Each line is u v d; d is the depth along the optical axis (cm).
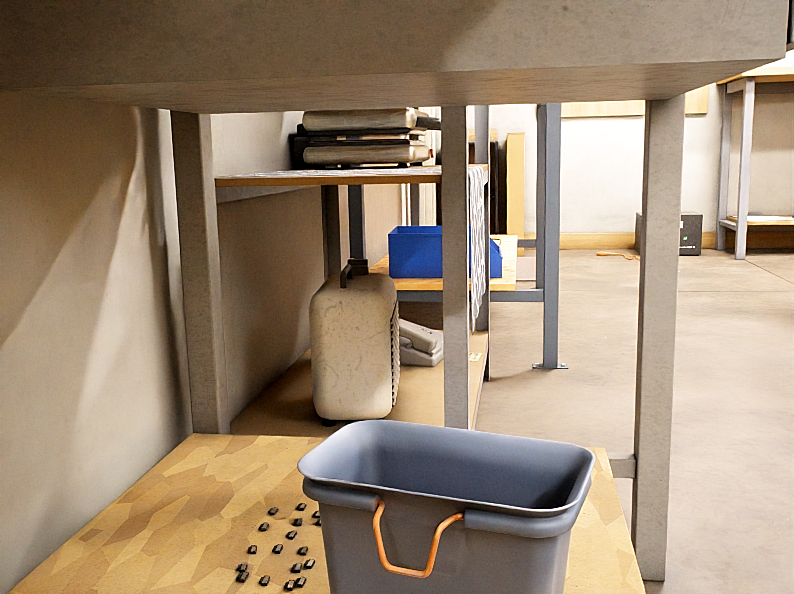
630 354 214.0
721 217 420.0
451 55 53.2
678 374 194.2
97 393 89.9
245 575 70.6
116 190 93.8
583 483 55.4
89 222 88.0
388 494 56.0
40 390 79.2
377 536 53.8
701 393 178.9
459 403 114.3
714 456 142.5
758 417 162.3
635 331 240.7
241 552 75.3
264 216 148.0
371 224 254.1
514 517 52.7
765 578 102.1
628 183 431.0
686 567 105.2
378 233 266.7
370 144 155.8
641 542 101.3
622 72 57.1
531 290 199.4
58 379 82.3
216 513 83.7
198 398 107.5
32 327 77.8
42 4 57.1
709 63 52.2
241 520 81.9
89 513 88.4
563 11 51.6
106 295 91.7
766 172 419.0
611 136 428.1
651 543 101.1
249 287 140.1
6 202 73.8
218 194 121.8
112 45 56.8
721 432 154.3
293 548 75.8
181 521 82.0
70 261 84.3
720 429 156.0
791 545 110.3
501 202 443.6
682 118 91.4
